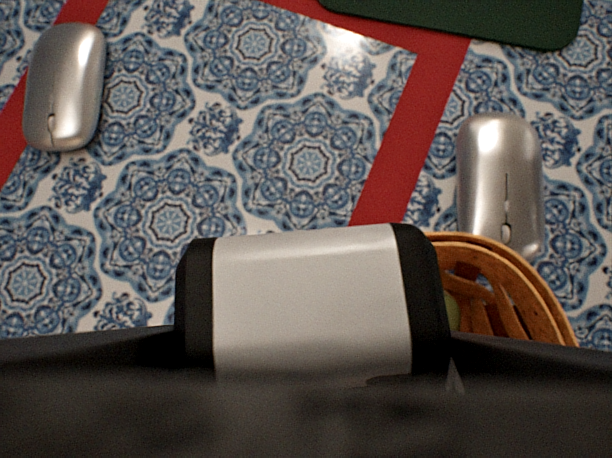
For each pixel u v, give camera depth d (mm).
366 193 347
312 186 351
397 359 72
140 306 338
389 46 375
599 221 333
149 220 352
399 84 367
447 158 350
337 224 343
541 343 70
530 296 267
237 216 349
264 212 349
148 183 359
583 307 320
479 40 372
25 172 367
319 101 367
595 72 360
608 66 360
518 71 364
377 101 364
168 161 363
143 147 367
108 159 366
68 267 347
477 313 313
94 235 352
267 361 71
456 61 368
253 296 74
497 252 276
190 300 74
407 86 366
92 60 365
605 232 331
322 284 75
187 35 388
